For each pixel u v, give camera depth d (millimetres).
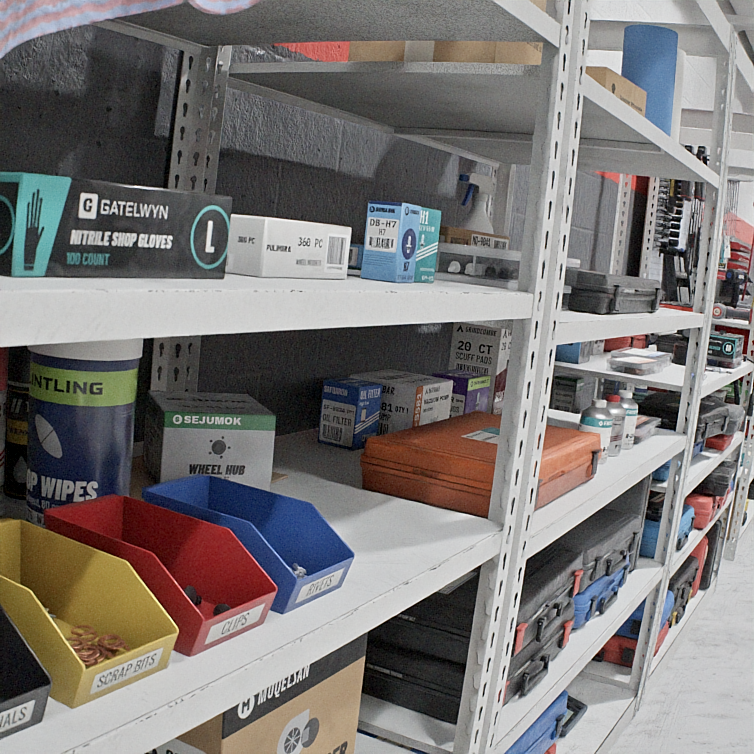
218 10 543
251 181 1762
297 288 766
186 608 760
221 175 1683
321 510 1242
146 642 742
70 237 628
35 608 654
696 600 3222
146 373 1598
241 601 862
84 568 770
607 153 2005
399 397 1866
